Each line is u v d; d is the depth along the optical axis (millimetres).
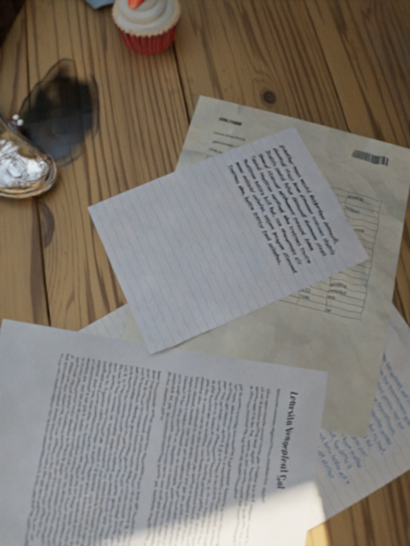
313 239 521
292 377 481
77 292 503
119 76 571
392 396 481
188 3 603
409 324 503
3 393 473
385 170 546
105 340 488
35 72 571
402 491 459
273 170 542
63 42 584
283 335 494
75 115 555
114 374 480
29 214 523
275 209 527
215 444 465
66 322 494
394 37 599
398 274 516
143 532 443
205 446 464
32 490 450
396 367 488
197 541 442
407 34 601
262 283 507
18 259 510
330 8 608
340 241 521
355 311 501
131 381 479
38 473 454
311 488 456
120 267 509
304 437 468
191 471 458
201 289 504
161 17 539
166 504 450
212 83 571
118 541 440
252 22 597
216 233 519
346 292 507
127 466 456
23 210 524
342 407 476
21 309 496
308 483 457
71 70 573
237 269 510
